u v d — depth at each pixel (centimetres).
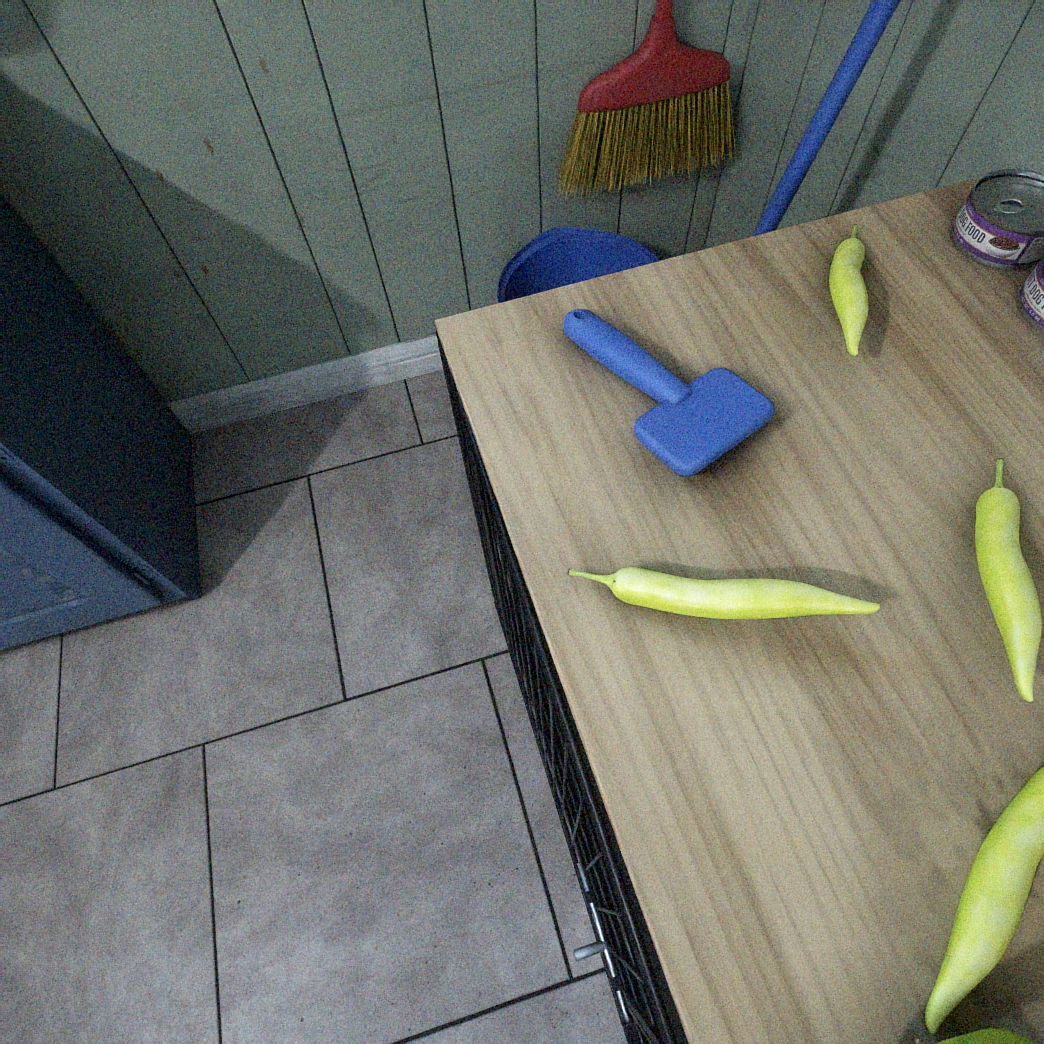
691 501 48.8
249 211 103.8
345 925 93.2
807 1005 34.0
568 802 73.0
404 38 90.3
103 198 96.1
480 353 56.9
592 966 89.4
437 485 128.4
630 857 37.6
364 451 133.2
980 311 56.6
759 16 100.6
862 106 85.9
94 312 110.4
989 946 32.8
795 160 73.1
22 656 115.2
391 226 112.9
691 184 123.4
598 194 119.4
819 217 100.0
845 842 37.5
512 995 88.3
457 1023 87.2
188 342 120.4
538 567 46.8
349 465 131.7
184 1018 88.8
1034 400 51.8
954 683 41.5
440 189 109.9
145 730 107.9
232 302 116.2
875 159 86.3
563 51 97.5
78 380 97.2
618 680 42.6
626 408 53.3
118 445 103.9
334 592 118.3
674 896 36.6
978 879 34.6
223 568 121.8
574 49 97.7
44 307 93.5
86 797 103.2
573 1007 87.3
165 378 125.6
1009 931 33.1
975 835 37.3
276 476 131.3
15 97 83.3
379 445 133.8
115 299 109.5
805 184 101.0
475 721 106.1
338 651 113.1
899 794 38.6
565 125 107.0
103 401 103.1
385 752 104.4
